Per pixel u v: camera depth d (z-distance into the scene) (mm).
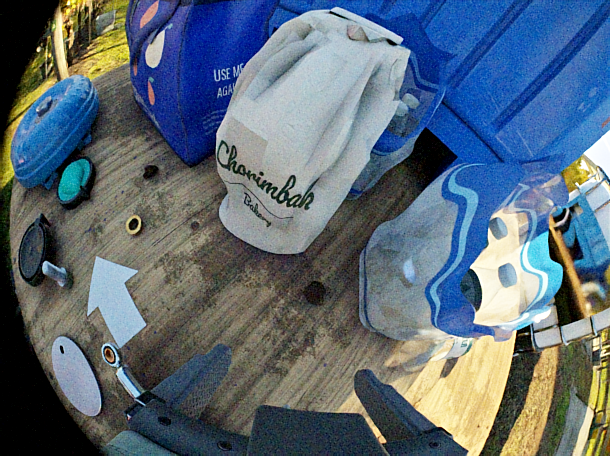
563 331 689
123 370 66
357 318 299
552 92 245
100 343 73
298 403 186
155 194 233
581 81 193
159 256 199
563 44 177
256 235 260
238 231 268
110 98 218
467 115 372
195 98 214
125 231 178
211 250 249
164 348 141
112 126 211
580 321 613
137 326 131
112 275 137
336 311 291
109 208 169
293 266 300
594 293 588
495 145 373
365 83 139
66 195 97
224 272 243
